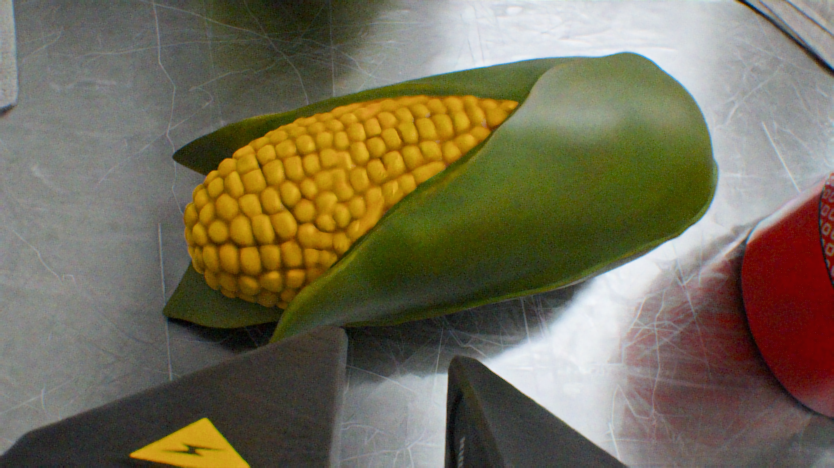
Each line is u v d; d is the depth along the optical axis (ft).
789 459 0.601
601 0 0.813
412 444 0.525
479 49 0.721
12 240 0.511
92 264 0.521
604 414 0.575
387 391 0.539
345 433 0.517
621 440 0.569
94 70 0.597
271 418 0.202
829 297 0.540
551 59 0.503
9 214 0.519
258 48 0.651
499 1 0.763
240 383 0.222
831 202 0.553
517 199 0.428
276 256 0.409
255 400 0.212
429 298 0.469
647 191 0.473
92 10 0.625
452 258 0.430
